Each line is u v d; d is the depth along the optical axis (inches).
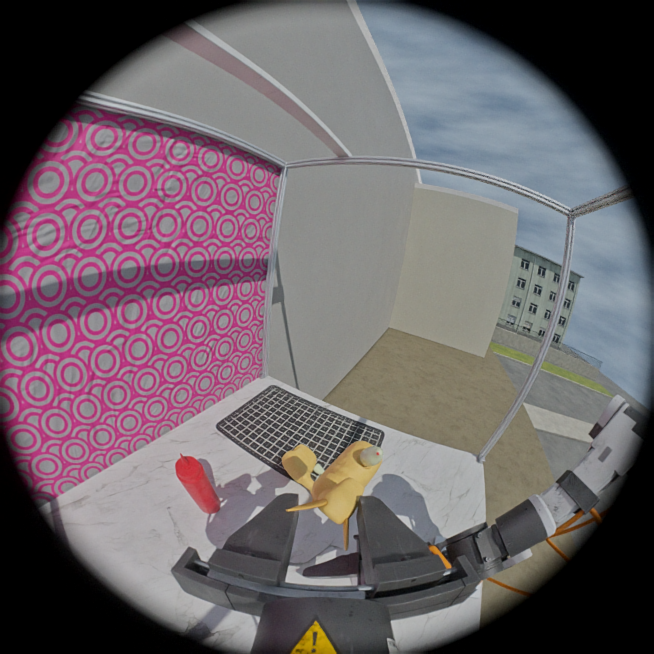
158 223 12.69
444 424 63.99
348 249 54.94
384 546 2.94
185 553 2.01
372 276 82.13
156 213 12.15
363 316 86.41
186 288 17.48
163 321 16.07
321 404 28.74
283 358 42.73
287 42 11.71
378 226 72.26
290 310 40.11
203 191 15.16
